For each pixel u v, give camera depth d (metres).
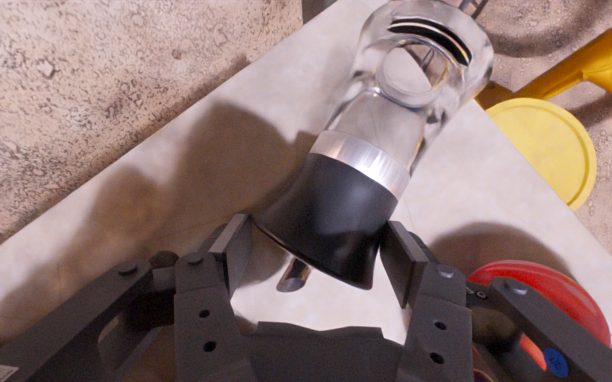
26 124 0.556
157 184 0.179
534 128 0.626
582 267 0.163
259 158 0.178
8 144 0.568
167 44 0.604
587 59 0.621
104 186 0.180
